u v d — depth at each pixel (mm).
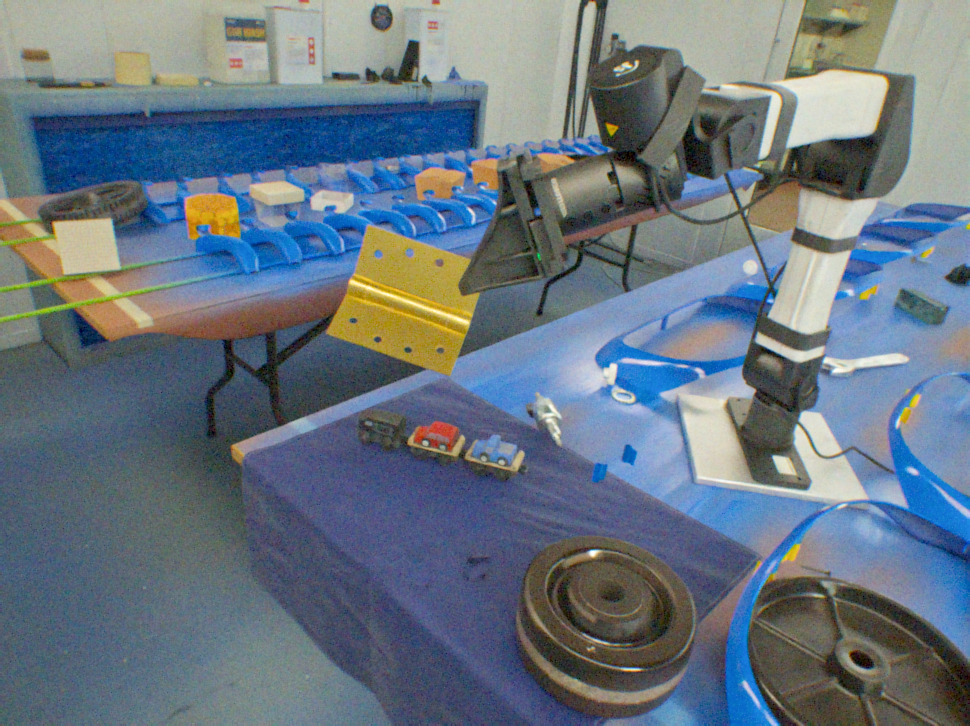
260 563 856
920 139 2956
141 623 1484
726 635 637
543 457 862
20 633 1436
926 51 2853
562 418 949
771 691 528
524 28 3695
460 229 1684
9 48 2138
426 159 2170
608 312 1300
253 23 2459
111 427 2102
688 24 3509
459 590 656
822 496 825
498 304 3226
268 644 1466
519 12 3624
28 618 1470
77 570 1598
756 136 562
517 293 3370
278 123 2629
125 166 2295
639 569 616
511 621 629
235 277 1290
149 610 1516
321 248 1474
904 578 726
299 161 2757
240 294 1223
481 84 3248
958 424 1034
